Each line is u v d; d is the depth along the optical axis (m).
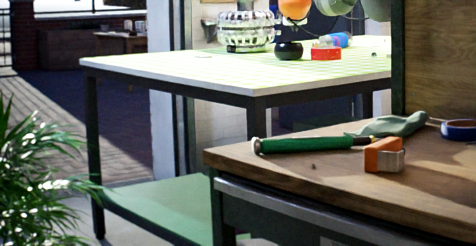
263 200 1.179
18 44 10.033
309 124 3.382
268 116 4.519
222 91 2.423
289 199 1.153
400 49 1.654
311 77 2.530
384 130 1.456
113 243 3.196
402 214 0.981
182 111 4.115
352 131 1.501
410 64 1.647
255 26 3.395
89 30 10.373
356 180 1.119
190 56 3.330
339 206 1.076
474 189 1.042
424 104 1.618
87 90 3.219
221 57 3.269
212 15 4.248
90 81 3.227
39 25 10.289
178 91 2.629
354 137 1.347
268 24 3.442
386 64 2.880
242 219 1.270
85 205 3.774
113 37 8.713
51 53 9.980
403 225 0.983
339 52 3.090
